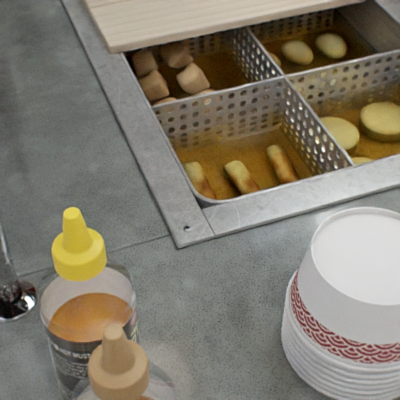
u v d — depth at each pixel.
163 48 0.958
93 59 0.854
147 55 0.941
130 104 0.793
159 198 0.690
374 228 0.533
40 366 0.568
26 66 0.854
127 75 0.831
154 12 0.905
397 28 0.918
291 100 0.856
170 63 0.947
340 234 0.529
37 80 0.835
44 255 0.648
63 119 0.784
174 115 0.838
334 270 0.505
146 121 0.772
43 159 0.739
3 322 0.597
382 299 0.488
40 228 0.671
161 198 0.690
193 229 0.662
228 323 0.596
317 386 0.551
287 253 0.649
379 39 0.964
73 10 0.932
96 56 0.858
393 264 0.509
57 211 0.687
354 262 0.510
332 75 0.885
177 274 0.633
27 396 0.549
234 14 0.902
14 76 0.840
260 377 0.561
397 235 0.528
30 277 0.630
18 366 0.568
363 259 0.512
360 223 0.537
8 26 0.916
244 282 0.626
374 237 0.527
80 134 0.766
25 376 0.561
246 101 0.863
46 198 0.699
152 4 0.919
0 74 0.843
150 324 0.595
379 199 0.698
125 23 0.887
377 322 0.488
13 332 0.590
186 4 0.919
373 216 0.542
